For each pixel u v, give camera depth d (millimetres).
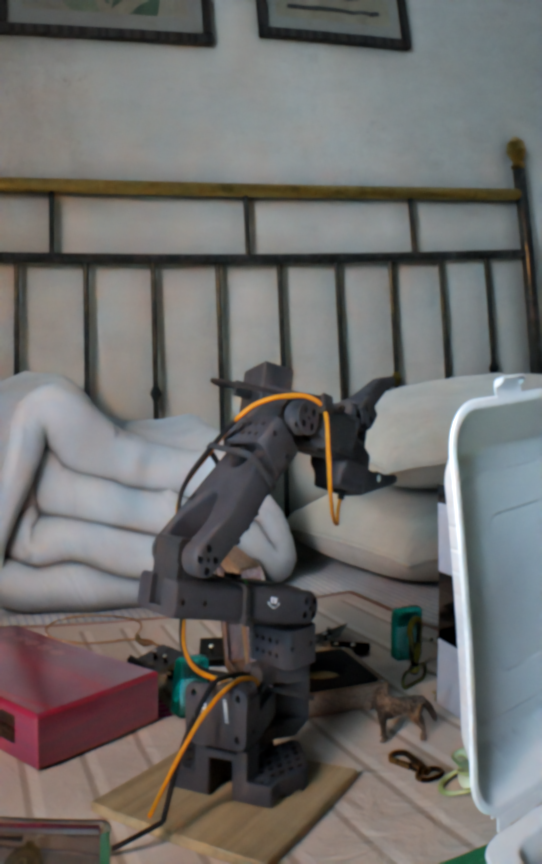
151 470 1124
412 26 1733
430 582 1057
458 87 1718
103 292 1489
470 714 343
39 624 1010
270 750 532
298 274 1556
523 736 377
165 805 450
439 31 1744
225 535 530
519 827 323
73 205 1518
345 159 1629
